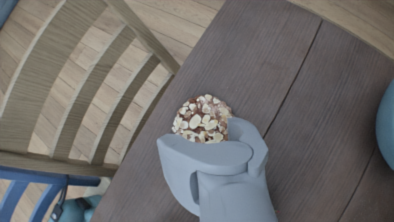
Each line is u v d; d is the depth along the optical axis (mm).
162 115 392
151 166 378
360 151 316
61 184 561
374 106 323
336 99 340
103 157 574
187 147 232
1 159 305
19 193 462
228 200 171
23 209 1268
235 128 273
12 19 1704
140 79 578
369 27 1059
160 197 365
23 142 348
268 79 369
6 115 304
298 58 365
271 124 357
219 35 400
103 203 382
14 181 432
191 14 1279
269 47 379
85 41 1402
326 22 367
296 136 343
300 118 347
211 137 355
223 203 170
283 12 386
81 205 541
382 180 297
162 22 1306
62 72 1392
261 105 363
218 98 379
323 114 341
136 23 453
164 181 369
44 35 314
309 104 348
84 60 1369
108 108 1263
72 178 590
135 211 368
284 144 345
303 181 328
